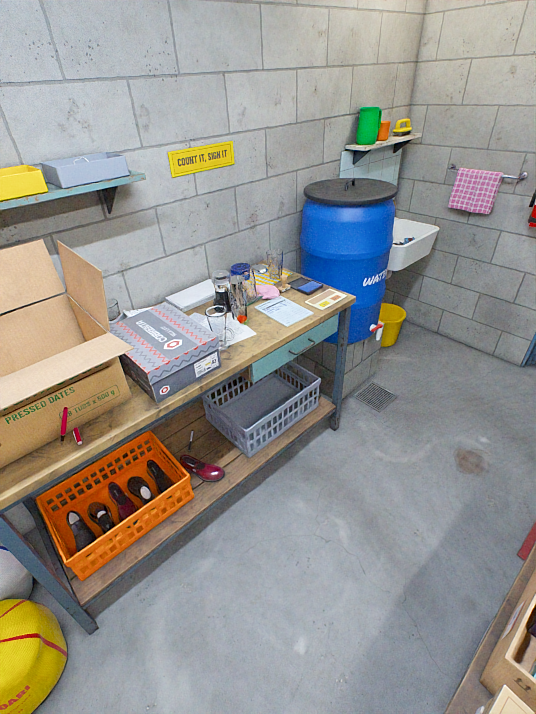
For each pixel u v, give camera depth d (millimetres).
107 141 1295
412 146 2422
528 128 1953
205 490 1653
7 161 1137
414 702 1219
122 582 1557
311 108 1823
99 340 998
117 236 1455
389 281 3000
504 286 2374
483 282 2460
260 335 1443
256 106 1620
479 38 1944
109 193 1304
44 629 1254
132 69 1255
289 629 1396
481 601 1437
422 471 1910
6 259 1123
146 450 1777
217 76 1454
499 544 1603
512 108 1966
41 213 1253
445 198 2410
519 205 2128
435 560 1564
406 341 2817
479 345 2669
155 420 1180
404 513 1735
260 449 1810
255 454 1796
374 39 1907
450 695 1228
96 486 1661
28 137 1147
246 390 2120
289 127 1783
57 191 1112
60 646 1305
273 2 1479
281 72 1632
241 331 1472
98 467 1624
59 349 1326
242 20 1428
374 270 1895
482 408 2235
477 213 2308
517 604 1042
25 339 1236
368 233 1760
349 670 1292
